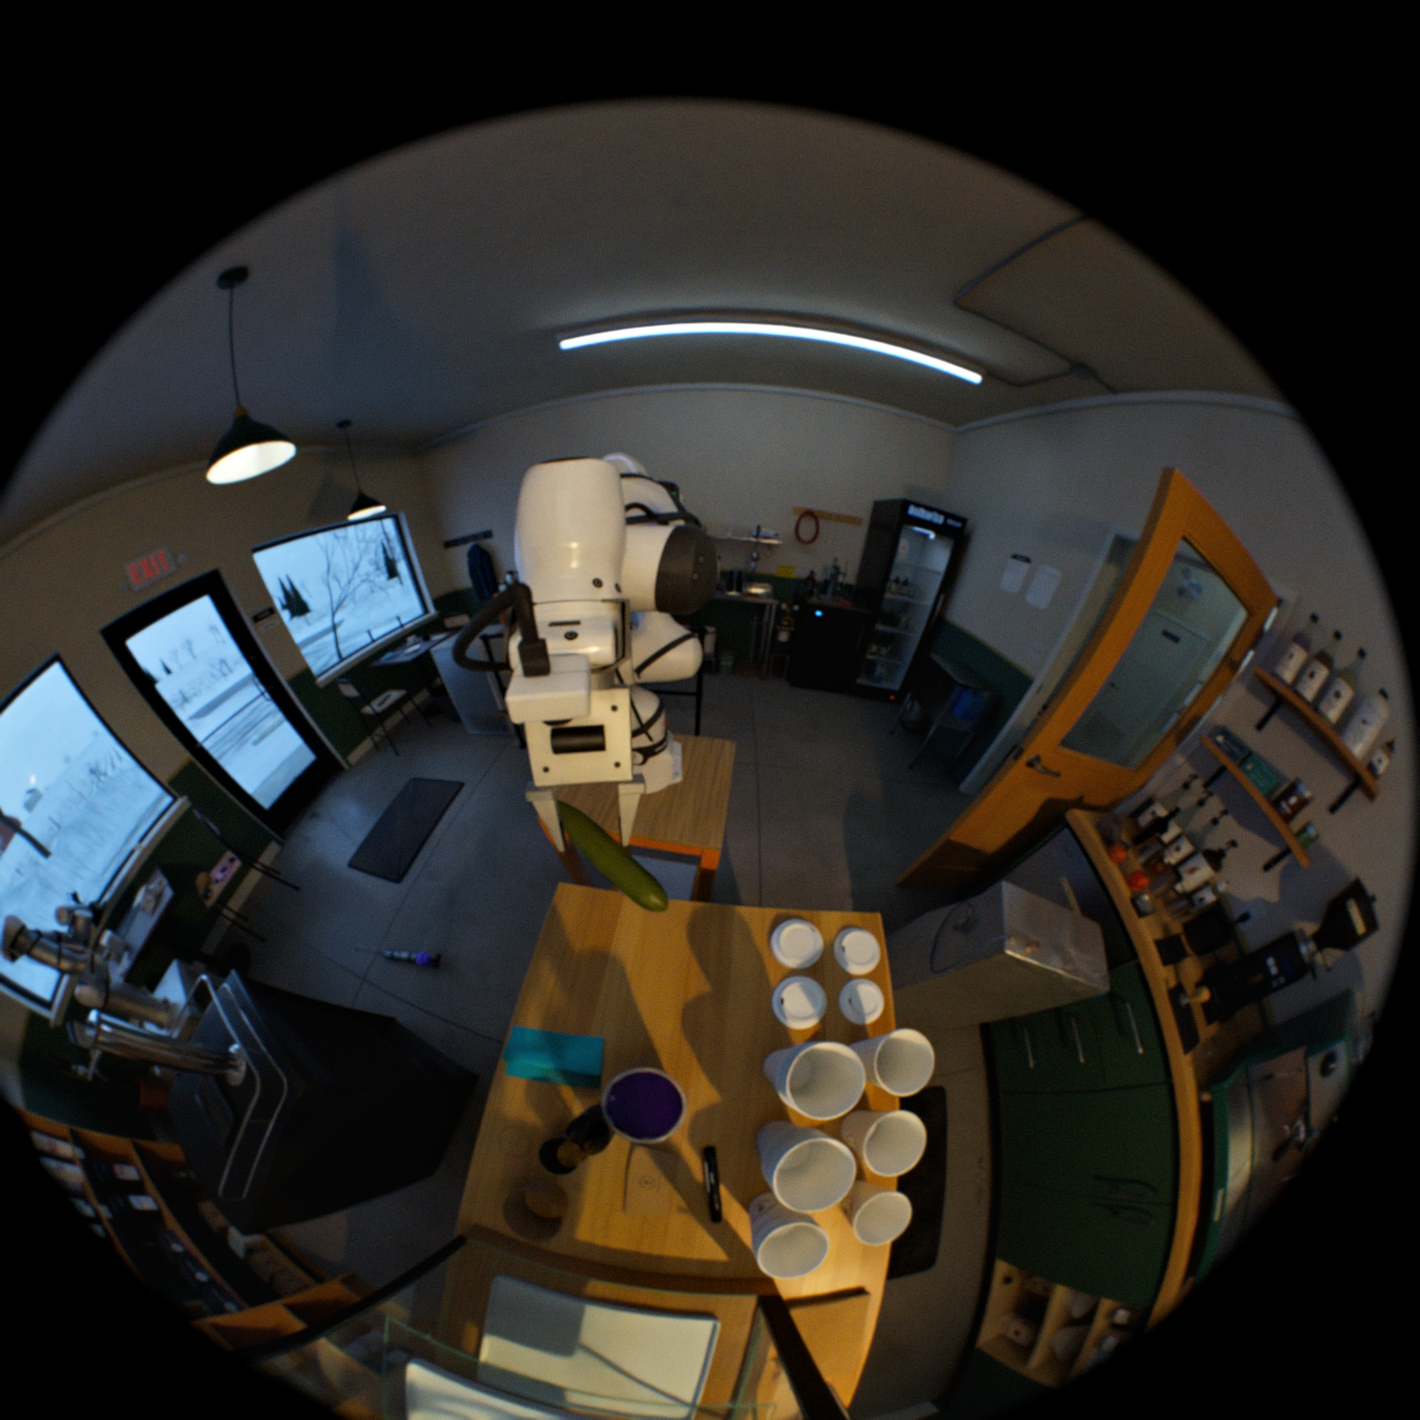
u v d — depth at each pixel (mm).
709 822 722
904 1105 776
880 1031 404
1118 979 412
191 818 906
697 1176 268
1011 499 1062
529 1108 331
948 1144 611
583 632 174
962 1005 768
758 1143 285
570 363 995
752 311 526
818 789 2044
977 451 1133
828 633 2518
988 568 1492
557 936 546
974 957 623
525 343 693
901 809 1909
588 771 285
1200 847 365
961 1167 518
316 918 1290
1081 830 676
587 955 523
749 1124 323
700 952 529
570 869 931
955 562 1832
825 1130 303
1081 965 441
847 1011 433
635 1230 203
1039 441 631
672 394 1502
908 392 958
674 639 537
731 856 1702
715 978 495
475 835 1789
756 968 505
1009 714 1532
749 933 552
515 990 1191
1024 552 1134
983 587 1593
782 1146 226
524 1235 161
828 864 1647
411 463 1779
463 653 136
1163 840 463
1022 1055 639
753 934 550
